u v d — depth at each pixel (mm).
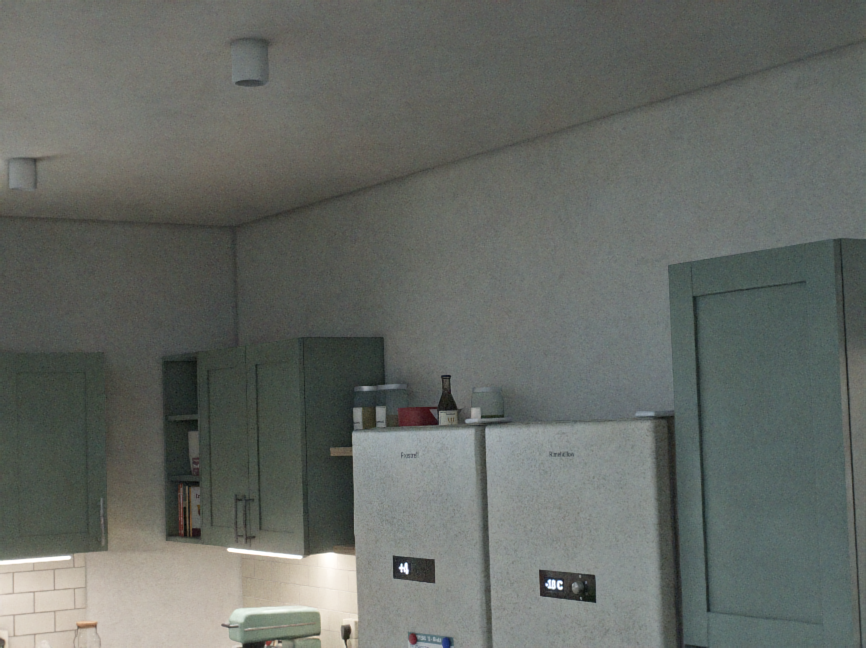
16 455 5407
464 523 3700
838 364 2770
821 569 2800
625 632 3198
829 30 3420
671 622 3127
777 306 2907
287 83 3757
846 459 2760
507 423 3667
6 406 5400
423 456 3856
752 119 3825
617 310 4256
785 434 2888
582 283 4386
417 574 3873
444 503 3774
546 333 4527
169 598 6027
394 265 5247
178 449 6071
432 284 5046
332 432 5166
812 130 3657
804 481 2847
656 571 3122
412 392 5144
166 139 4410
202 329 6187
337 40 3361
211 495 5698
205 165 4854
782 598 2891
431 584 3821
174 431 6068
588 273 4364
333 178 5186
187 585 6071
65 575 5800
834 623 2773
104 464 5579
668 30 3372
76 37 3261
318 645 5491
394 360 5242
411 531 3900
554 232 4498
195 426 6117
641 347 4170
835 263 2782
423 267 5093
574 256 4418
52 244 5876
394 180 5251
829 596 2783
